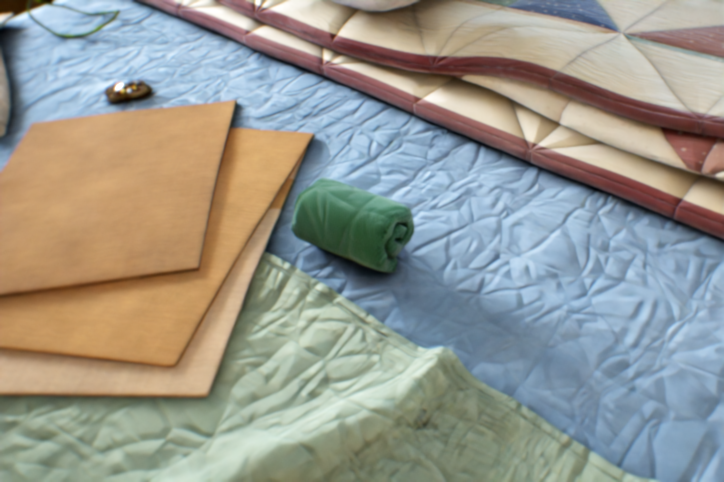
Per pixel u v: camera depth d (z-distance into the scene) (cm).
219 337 45.9
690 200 54.9
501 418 40.8
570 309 48.2
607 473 37.9
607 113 60.3
